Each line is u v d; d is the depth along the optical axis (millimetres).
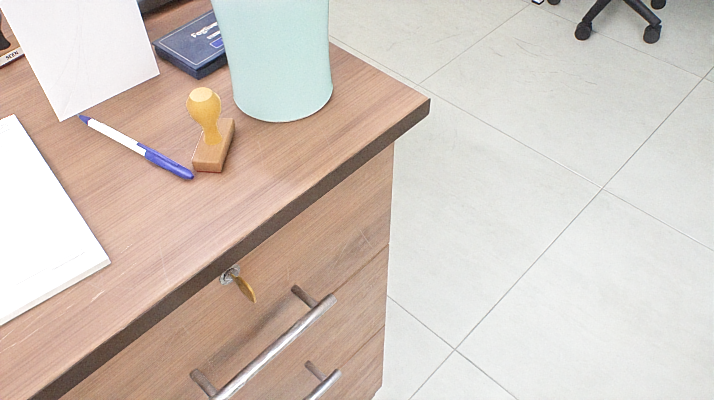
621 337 1219
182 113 559
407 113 556
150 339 483
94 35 528
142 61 576
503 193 1478
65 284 430
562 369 1175
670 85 1743
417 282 1312
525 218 1426
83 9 508
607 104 1692
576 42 1888
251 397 687
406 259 1353
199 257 451
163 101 571
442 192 1483
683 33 1912
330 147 526
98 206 485
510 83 1759
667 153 1561
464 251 1365
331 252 641
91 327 413
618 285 1300
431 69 1809
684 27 1934
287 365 715
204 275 451
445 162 1551
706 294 1282
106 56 548
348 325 793
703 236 1384
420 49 1876
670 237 1383
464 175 1520
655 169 1525
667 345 1206
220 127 523
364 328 846
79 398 456
